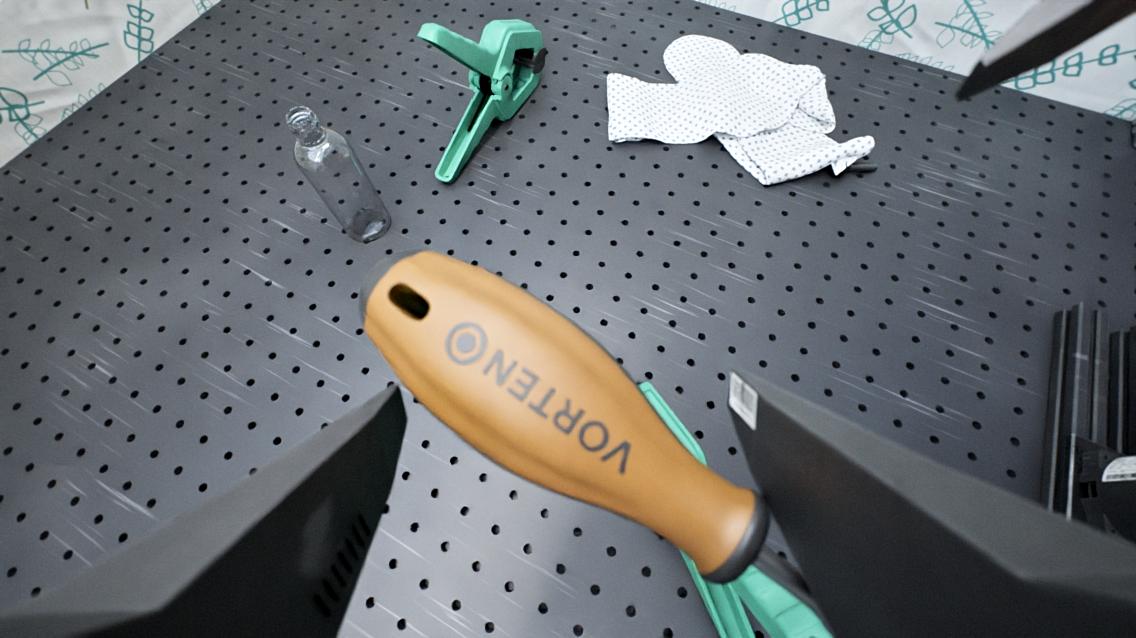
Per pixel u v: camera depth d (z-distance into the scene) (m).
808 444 0.072
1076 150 0.430
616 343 0.360
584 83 0.485
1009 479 0.311
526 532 0.304
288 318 0.376
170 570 0.050
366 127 0.465
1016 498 0.054
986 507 0.053
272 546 0.060
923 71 0.480
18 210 0.430
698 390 0.342
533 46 0.436
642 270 0.387
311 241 0.408
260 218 0.420
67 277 0.398
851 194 0.420
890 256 0.387
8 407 0.350
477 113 0.434
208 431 0.338
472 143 0.426
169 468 0.328
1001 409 0.331
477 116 0.439
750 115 0.437
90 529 0.312
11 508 0.319
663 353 0.355
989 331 0.356
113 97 0.493
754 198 0.416
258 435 0.336
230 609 0.054
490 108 0.425
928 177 0.421
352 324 0.372
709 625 0.280
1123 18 0.074
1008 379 0.340
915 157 0.431
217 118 0.476
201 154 0.455
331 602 0.073
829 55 0.494
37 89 0.454
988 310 0.364
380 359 0.359
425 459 0.326
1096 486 0.275
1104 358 0.324
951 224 0.399
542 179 0.431
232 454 0.338
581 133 0.455
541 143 0.450
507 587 0.302
